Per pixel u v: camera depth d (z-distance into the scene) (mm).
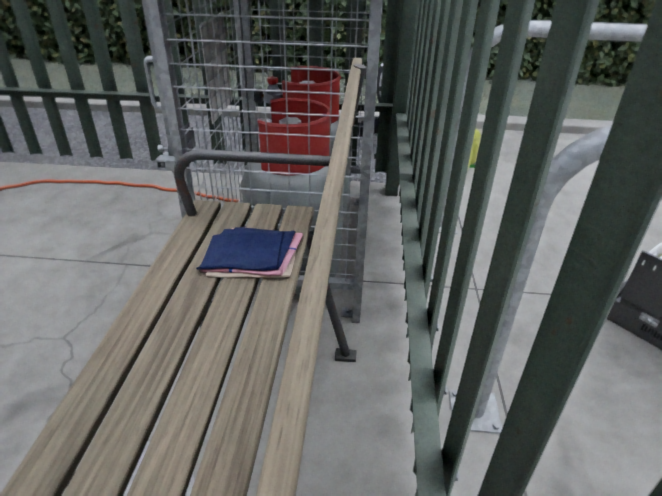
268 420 1197
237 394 718
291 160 1030
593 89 3501
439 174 971
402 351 1393
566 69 382
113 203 2071
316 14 1891
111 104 2180
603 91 3465
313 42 1774
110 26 3668
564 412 1228
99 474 612
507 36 532
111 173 2308
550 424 362
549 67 399
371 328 1469
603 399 1263
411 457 1121
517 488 433
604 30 1486
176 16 3674
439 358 828
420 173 1314
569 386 312
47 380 1287
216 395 722
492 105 577
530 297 1599
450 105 890
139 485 601
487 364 525
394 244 1845
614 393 1279
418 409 780
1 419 1186
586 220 310
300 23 3482
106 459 629
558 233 1926
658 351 1406
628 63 3658
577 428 1190
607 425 1198
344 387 1284
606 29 1484
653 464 1112
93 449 641
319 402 1244
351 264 1735
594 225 306
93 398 708
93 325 1461
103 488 597
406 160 1571
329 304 1251
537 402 392
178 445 648
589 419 1212
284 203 1341
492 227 1956
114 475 612
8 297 1560
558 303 348
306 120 1463
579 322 332
